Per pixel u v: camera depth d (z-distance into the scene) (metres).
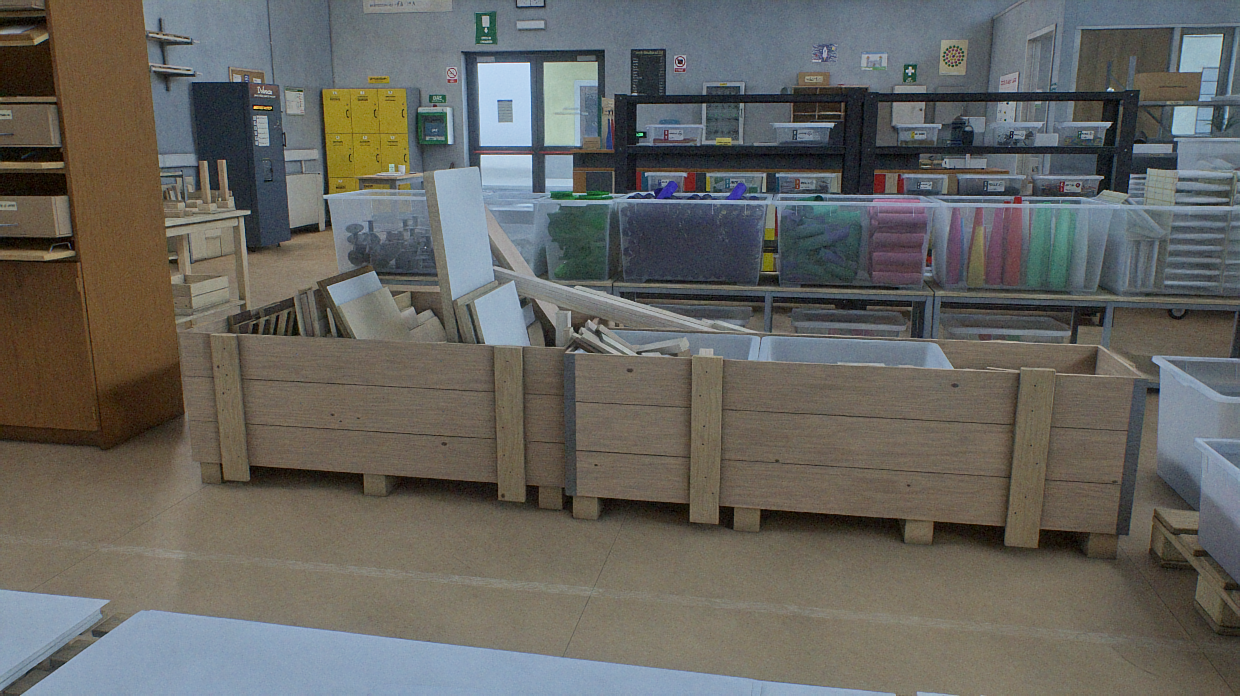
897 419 2.750
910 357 3.086
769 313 4.713
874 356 3.107
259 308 3.664
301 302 3.149
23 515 3.047
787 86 11.439
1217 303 4.317
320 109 12.192
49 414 3.660
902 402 2.737
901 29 11.065
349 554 2.764
